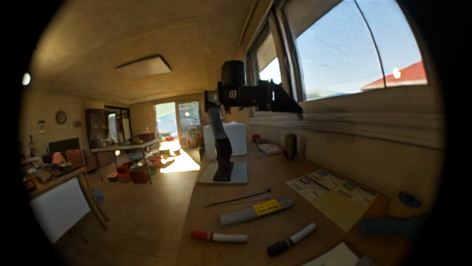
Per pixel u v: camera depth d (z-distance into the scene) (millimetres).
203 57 1914
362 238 88
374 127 206
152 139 2020
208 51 1737
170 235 744
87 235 345
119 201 1054
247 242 176
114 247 415
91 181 1343
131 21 646
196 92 4502
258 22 786
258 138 1085
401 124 114
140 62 1456
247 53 1485
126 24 648
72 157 515
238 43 1411
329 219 177
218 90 328
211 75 2919
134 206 1040
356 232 109
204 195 356
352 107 299
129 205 1034
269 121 1002
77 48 442
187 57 1824
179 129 4729
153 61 1570
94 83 1423
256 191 359
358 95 263
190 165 2572
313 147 526
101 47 730
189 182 1782
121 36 771
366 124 235
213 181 433
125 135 3871
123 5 403
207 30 1198
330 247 110
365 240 80
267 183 399
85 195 466
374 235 75
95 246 305
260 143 991
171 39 1222
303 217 211
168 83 2951
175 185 1674
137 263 379
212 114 554
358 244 83
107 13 368
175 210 1099
